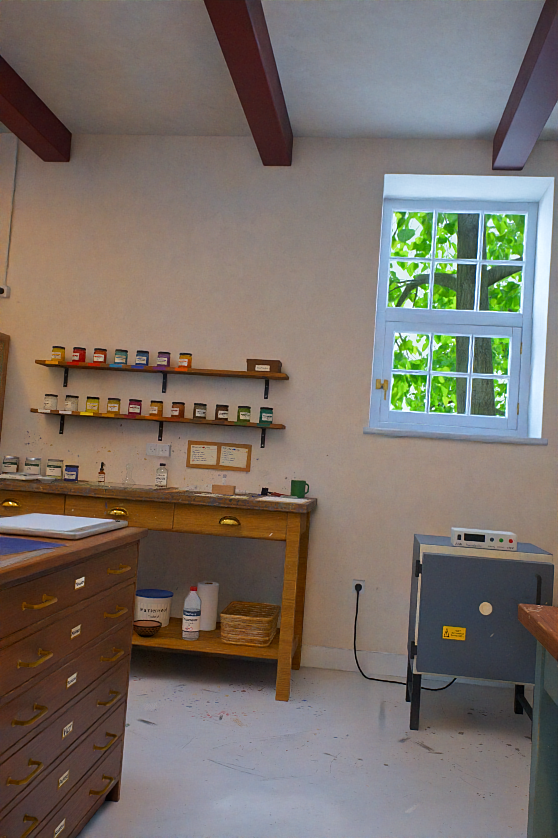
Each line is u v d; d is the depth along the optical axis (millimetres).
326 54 3285
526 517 3876
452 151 4037
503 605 3011
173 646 3458
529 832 1683
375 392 4381
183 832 2155
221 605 4049
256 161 4172
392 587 3940
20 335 4288
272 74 3316
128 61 3462
